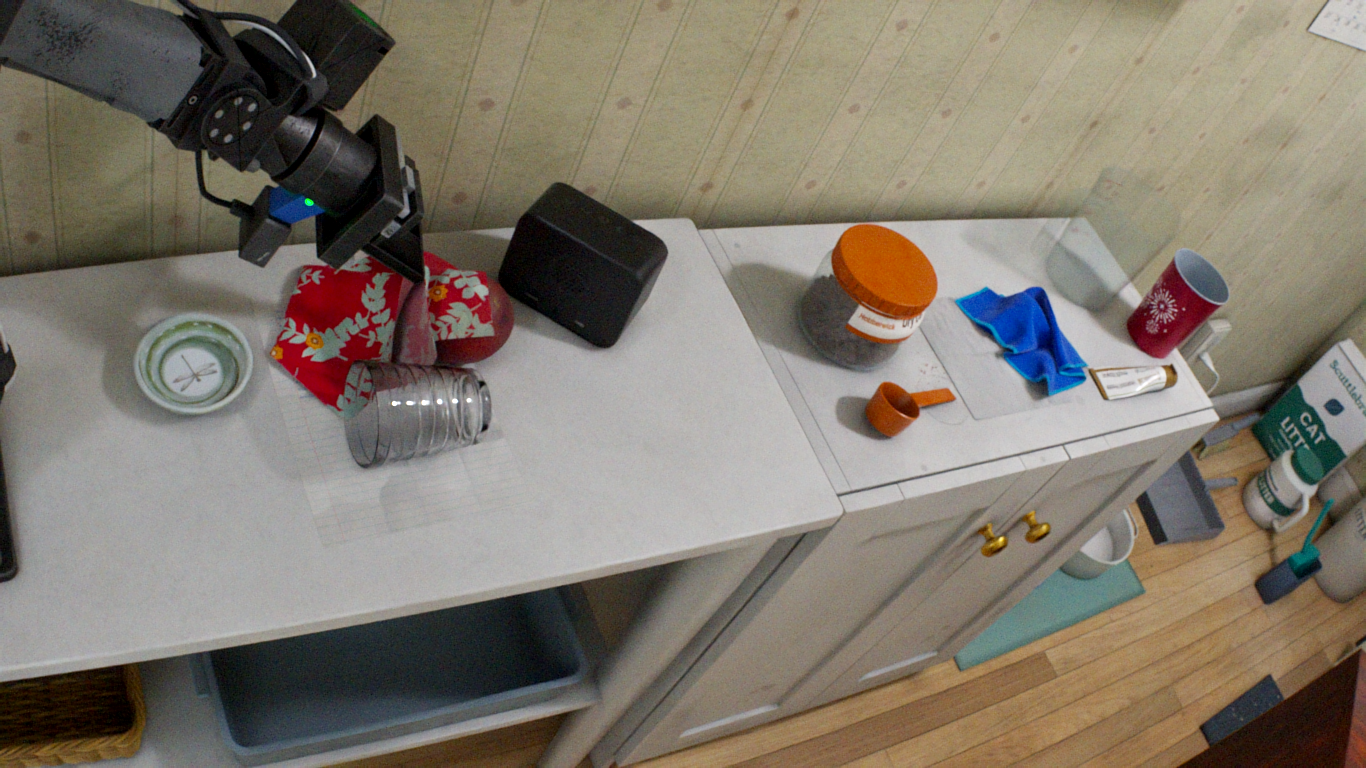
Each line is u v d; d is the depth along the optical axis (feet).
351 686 3.854
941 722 5.938
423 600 2.517
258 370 2.725
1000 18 3.456
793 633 4.177
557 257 3.027
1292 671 7.167
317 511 2.551
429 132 2.959
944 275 4.058
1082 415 3.859
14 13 1.389
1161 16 3.753
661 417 3.094
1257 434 8.700
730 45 3.131
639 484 2.931
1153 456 4.184
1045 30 3.592
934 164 4.032
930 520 3.602
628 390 3.112
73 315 2.607
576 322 3.142
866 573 3.897
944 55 3.519
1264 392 8.650
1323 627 7.591
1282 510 7.810
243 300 2.836
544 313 3.158
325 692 3.802
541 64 2.917
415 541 2.600
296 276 2.948
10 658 2.037
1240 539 7.831
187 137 1.981
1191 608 7.178
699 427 3.119
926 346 3.773
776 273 3.729
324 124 2.304
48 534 2.243
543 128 3.126
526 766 5.014
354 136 2.403
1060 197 4.595
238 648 3.774
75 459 2.380
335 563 2.489
